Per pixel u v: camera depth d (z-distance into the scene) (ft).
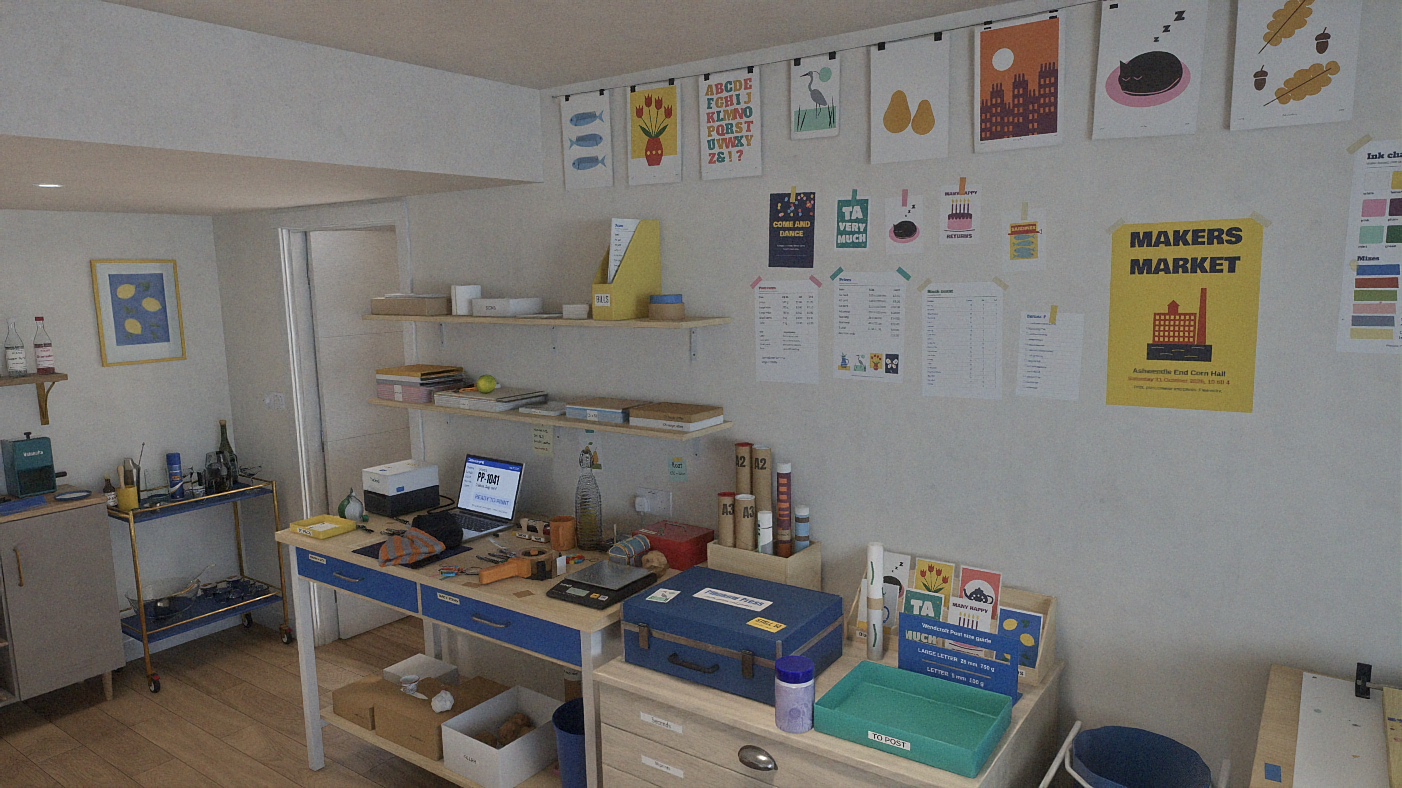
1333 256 5.997
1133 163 6.620
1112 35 6.541
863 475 8.252
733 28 7.555
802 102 8.062
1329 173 5.950
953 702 6.565
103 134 6.513
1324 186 5.975
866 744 6.059
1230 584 6.614
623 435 9.908
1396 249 5.799
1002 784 6.182
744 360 8.847
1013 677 6.616
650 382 9.583
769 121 8.335
